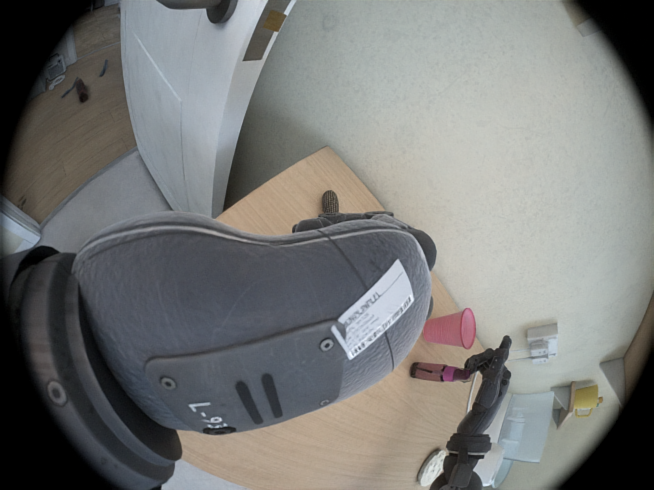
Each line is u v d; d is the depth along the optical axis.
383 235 0.051
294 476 0.125
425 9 0.131
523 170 0.196
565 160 0.144
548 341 0.274
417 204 0.338
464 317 0.291
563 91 0.097
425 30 0.153
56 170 0.384
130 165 0.730
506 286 0.319
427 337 0.302
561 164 0.151
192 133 0.263
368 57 0.216
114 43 0.595
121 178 0.687
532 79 0.118
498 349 0.197
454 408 0.303
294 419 0.162
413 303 0.052
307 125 0.349
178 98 0.230
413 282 0.051
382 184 0.352
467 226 0.305
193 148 0.291
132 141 0.751
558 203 0.180
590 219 0.147
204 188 0.365
